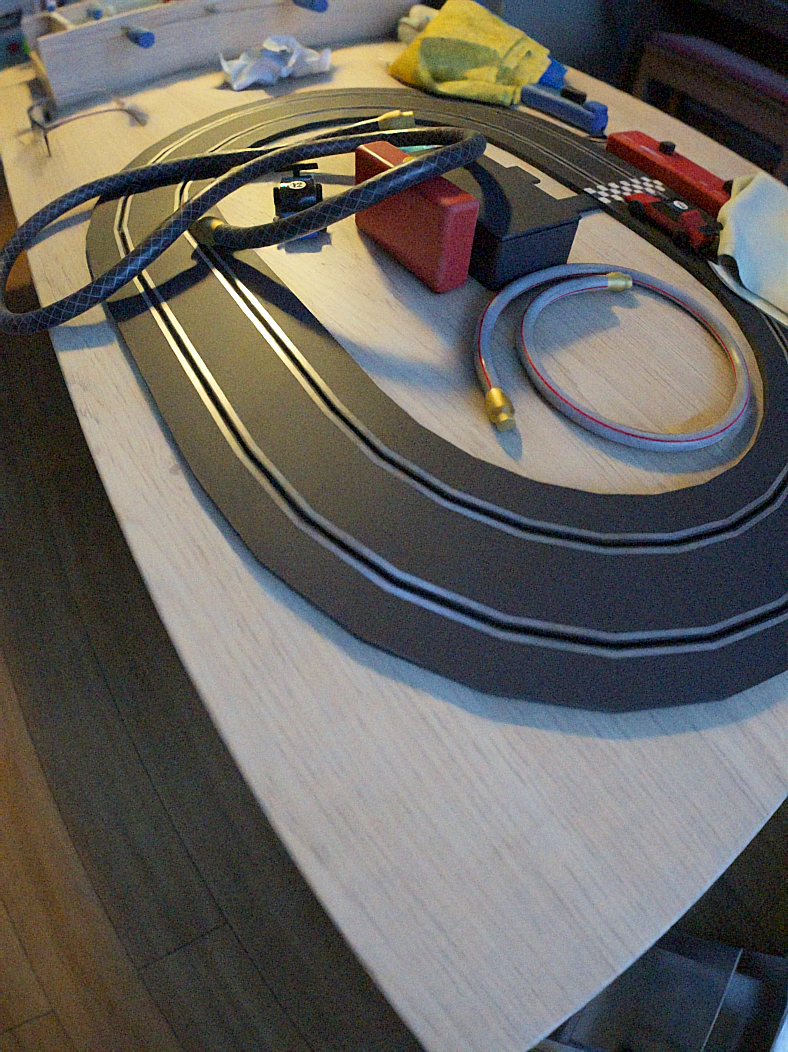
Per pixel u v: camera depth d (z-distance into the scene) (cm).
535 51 67.1
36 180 49.1
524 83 64.5
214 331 34.9
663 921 19.8
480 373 33.6
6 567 84.3
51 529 88.5
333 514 28.3
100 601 82.7
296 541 27.5
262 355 33.8
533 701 24.6
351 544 27.5
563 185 50.0
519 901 20.4
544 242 37.8
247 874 64.8
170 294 36.9
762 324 39.6
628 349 37.4
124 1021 52.8
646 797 22.7
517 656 25.1
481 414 33.3
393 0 74.5
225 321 35.4
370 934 19.5
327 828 21.6
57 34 52.8
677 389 35.7
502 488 29.7
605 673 24.8
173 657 79.2
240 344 34.3
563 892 20.6
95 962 56.4
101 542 87.9
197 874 64.2
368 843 21.4
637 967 44.4
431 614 25.9
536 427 33.0
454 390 34.1
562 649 25.3
